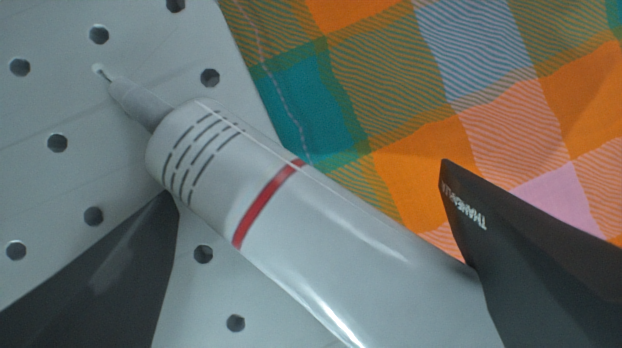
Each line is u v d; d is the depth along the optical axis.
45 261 0.119
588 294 0.060
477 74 0.127
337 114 0.124
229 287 0.124
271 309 0.125
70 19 0.117
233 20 0.120
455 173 0.099
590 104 0.131
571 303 0.064
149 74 0.119
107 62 0.118
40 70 0.116
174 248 0.110
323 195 0.093
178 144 0.093
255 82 0.121
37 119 0.117
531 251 0.072
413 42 0.125
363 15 0.123
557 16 0.129
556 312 0.068
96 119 0.118
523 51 0.128
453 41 0.126
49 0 0.116
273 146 0.098
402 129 0.126
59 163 0.118
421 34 0.125
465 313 0.093
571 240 0.070
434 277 0.093
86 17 0.117
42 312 0.069
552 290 0.068
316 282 0.092
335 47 0.123
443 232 0.128
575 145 0.131
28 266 0.118
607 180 0.132
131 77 0.119
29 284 0.119
